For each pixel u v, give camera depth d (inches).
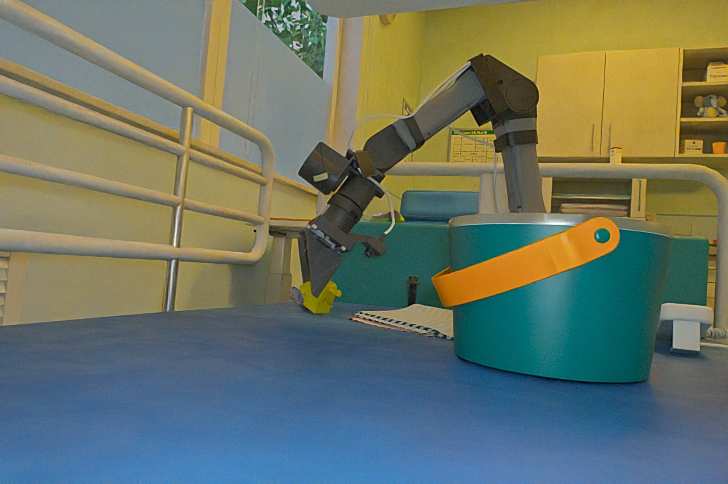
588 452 9.43
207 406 10.35
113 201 45.01
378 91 113.88
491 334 16.63
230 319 24.93
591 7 137.34
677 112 117.29
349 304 42.42
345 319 29.42
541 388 14.81
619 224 15.20
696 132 124.51
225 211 35.24
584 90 124.05
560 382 15.88
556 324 15.51
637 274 15.54
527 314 15.83
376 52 111.02
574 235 14.93
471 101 33.61
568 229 14.96
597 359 15.44
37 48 43.34
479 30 146.60
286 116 85.61
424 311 31.40
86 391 10.64
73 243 23.72
